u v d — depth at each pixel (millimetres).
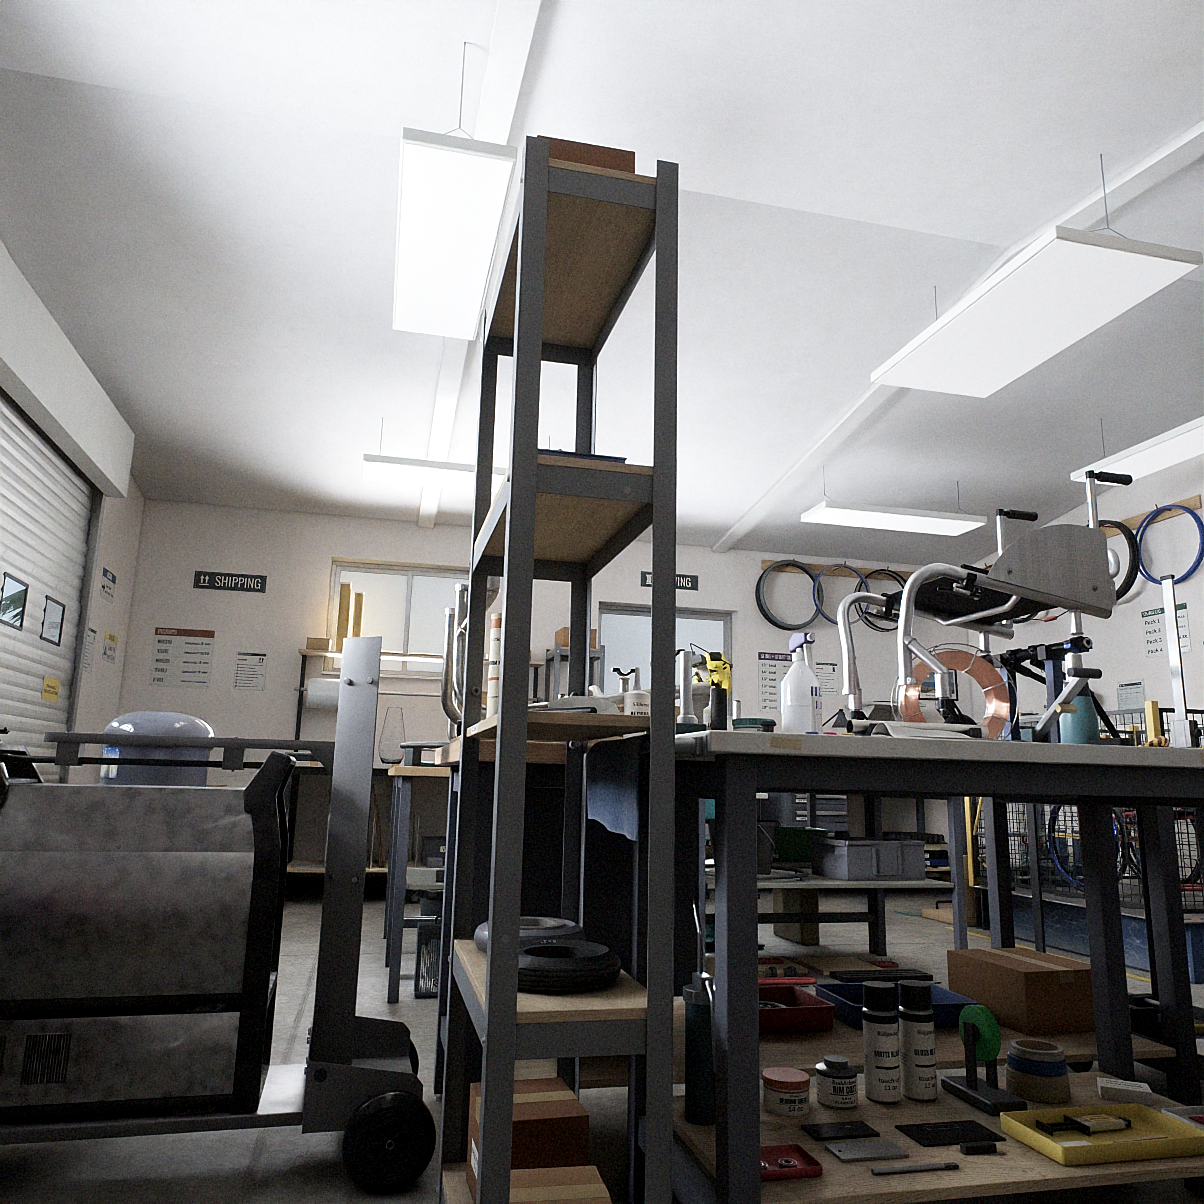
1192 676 5820
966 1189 1389
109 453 5126
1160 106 3088
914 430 5744
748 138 3392
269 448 5931
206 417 5544
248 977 1910
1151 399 5397
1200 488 5857
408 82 3167
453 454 6024
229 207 3857
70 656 5203
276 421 5595
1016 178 3565
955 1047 2131
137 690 6418
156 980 1872
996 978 2364
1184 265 3280
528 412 1360
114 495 5464
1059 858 5239
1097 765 1536
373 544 6997
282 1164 1945
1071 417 5596
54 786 1915
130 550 6399
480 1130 1185
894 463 6183
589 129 3387
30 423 4469
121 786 1977
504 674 1279
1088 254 3227
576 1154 1485
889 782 1443
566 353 2043
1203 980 4038
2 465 4168
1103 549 2377
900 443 5909
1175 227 3871
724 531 7326
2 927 1820
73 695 5246
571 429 5709
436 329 3881
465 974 1505
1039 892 2806
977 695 7897
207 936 1911
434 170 2863
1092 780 1531
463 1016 1740
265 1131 2122
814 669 7672
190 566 6655
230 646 6617
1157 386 5258
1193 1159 1509
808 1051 2071
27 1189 1802
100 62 3145
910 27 2779
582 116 3310
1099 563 2365
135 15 2902
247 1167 1926
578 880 1838
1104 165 3447
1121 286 3426
